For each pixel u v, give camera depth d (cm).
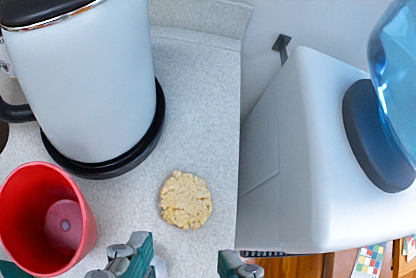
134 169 28.4
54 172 17.8
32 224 19.5
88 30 11.6
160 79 34.5
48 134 19.9
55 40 10.7
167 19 38.0
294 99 34.1
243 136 58.9
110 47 14.0
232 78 37.4
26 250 15.6
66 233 22.3
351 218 23.9
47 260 17.1
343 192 25.1
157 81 31.5
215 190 29.5
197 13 36.6
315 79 31.8
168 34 38.9
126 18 13.7
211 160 31.0
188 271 24.6
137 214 26.2
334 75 33.5
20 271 16.5
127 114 21.1
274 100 42.4
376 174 25.3
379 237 23.8
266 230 36.2
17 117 20.6
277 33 40.5
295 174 30.6
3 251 18.7
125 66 16.8
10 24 8.4
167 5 35.1
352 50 40.4
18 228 16.5
